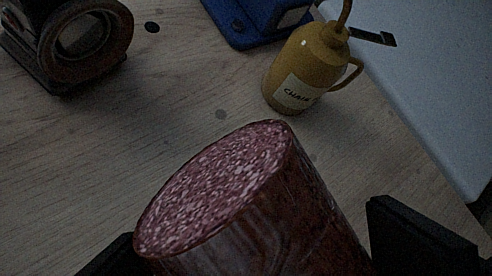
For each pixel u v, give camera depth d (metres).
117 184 0.255
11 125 0.243
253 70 0.371
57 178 0.240
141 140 0.279
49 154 0.244
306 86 0.300
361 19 0.612
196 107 0.317
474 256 0.054
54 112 0.259
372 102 0.435
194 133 0.303
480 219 0.683
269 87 0.338
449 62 0.682
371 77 0.573
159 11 0.352
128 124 0.281
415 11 0.723
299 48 0.281
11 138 0.239
